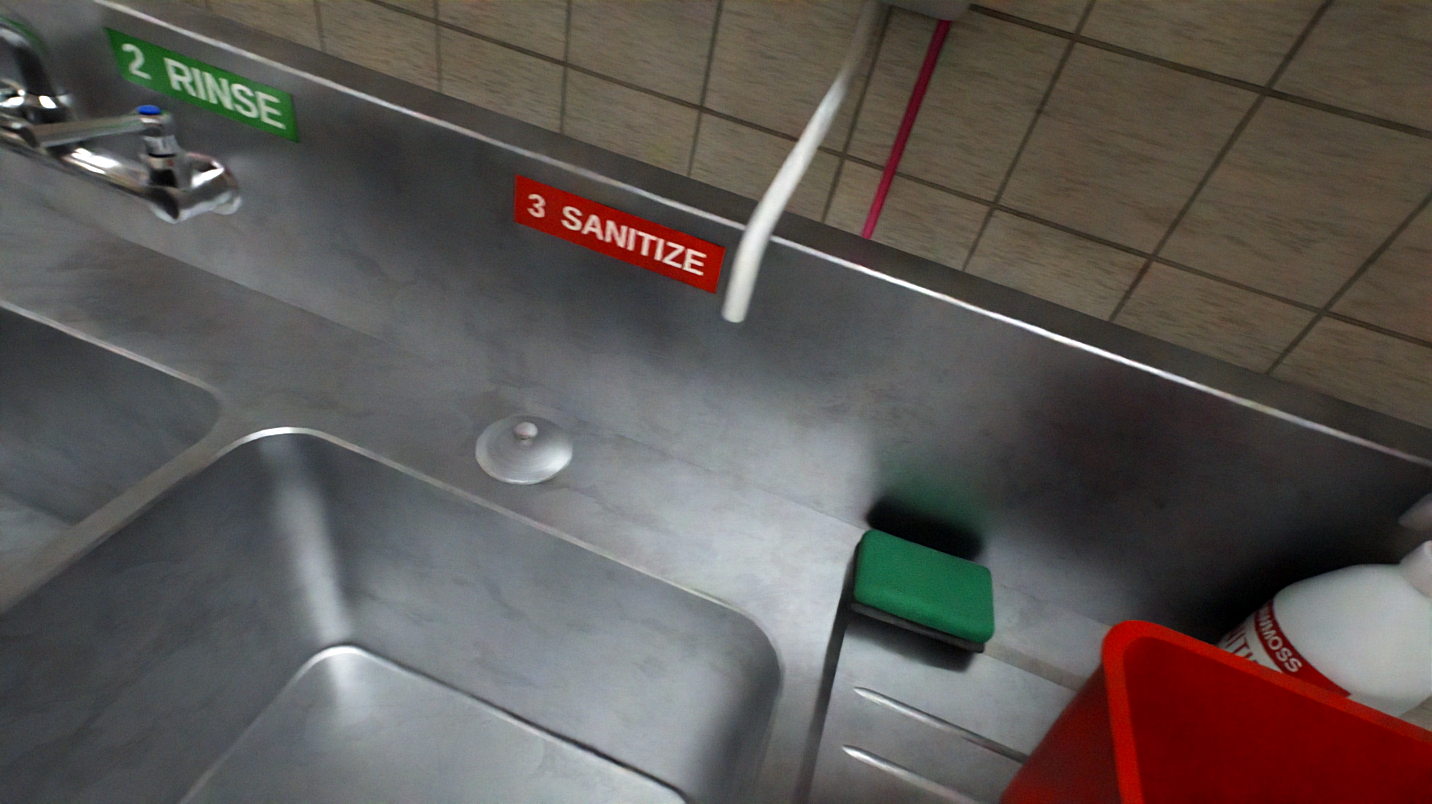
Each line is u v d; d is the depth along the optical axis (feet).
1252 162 1.403
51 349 2.095
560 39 1.693
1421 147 1.315
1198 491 1.657
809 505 2.072
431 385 2.144
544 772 2.375
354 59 1.898
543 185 1.740
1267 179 1.411
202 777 2.168
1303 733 1.292
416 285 2.067
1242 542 1.697
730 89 1.635
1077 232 1.576
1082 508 1.783
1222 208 1.463
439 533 2.003
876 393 1.782
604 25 1.642
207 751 2.155
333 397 2.027
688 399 1.987
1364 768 1.292
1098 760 1.172
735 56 1.591
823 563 1.940
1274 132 1.366
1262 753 1.343
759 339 1.800
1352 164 1.358
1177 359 1.582
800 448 1.960
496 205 1.819
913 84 1.511
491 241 1.890
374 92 1.778
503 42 1.741
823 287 1.662
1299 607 1.551
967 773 1.599
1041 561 1.921
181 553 1.799
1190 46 1.331
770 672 1.767
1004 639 1.871
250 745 2.262
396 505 1.993
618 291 1.852
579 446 2.081
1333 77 1.295
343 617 2.451
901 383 1.743
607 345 1.968
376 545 2.144
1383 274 1.444
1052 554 1.895
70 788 1.739
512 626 2.156
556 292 1.919
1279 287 1.513
